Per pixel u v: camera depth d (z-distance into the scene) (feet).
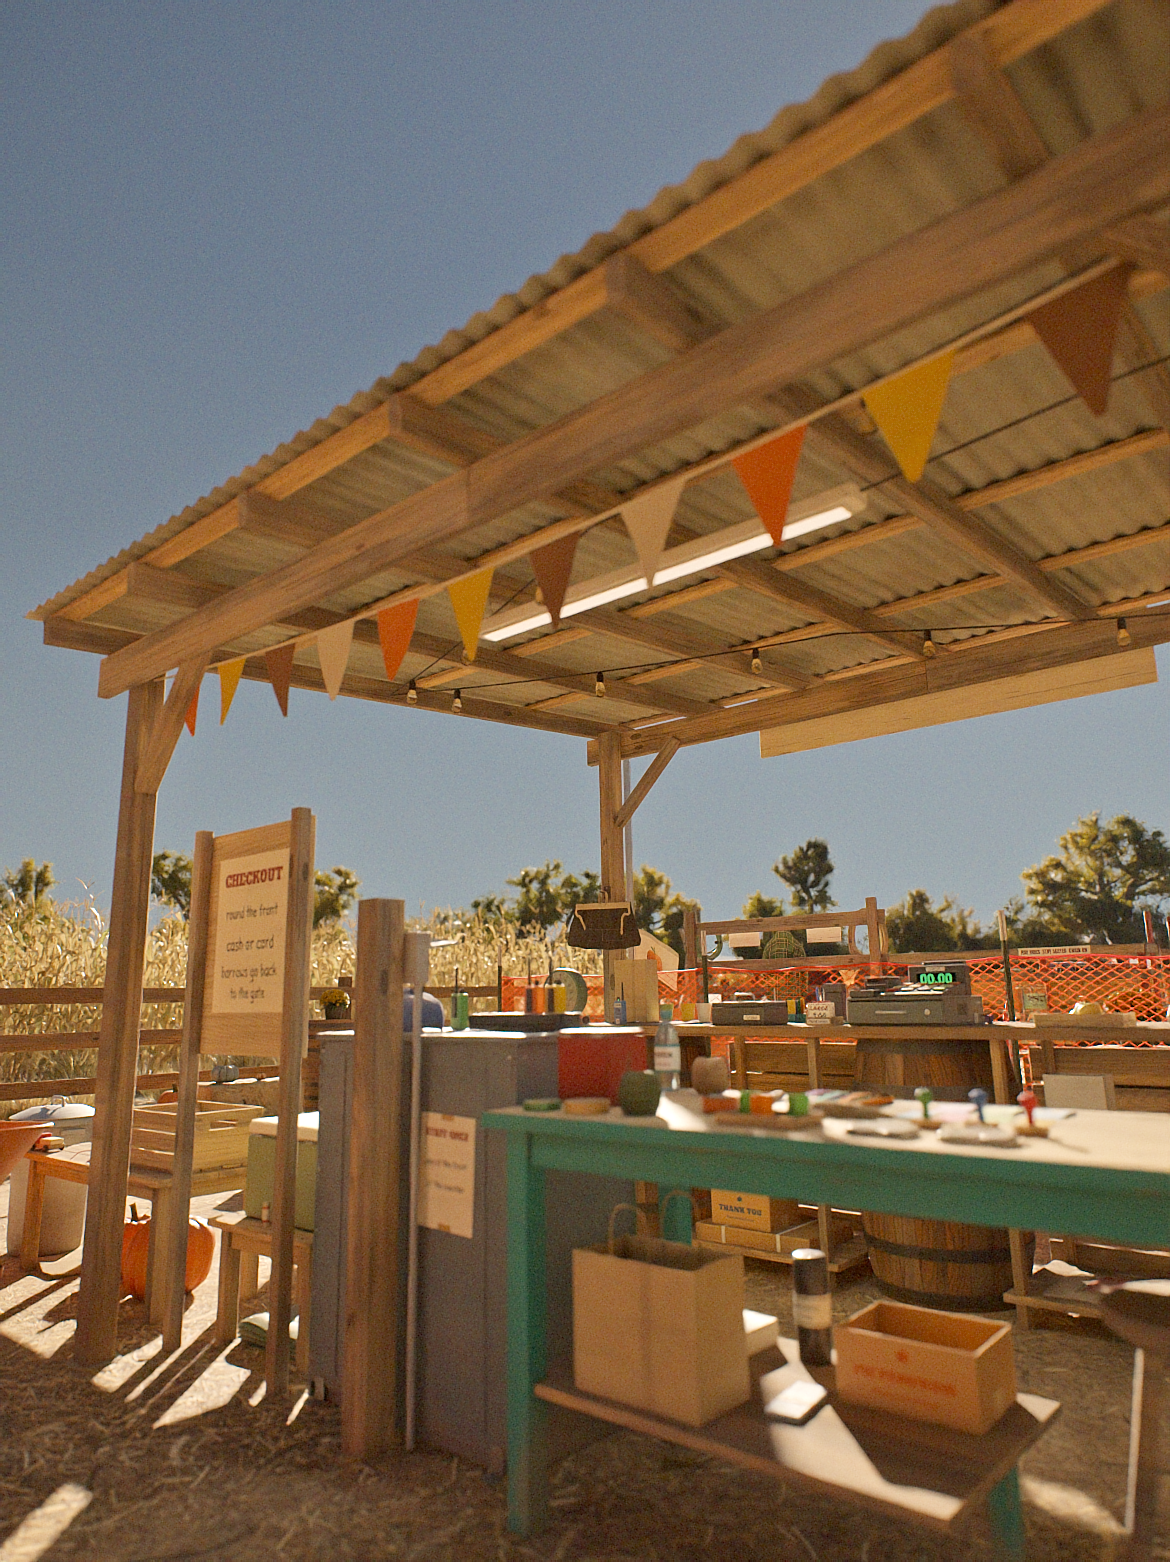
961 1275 10.791
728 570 10.087
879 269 5.375
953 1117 6.186
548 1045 8.056
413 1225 8.055
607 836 16.983
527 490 7.013
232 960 10.595
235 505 8.578
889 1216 11.253
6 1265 13.484
